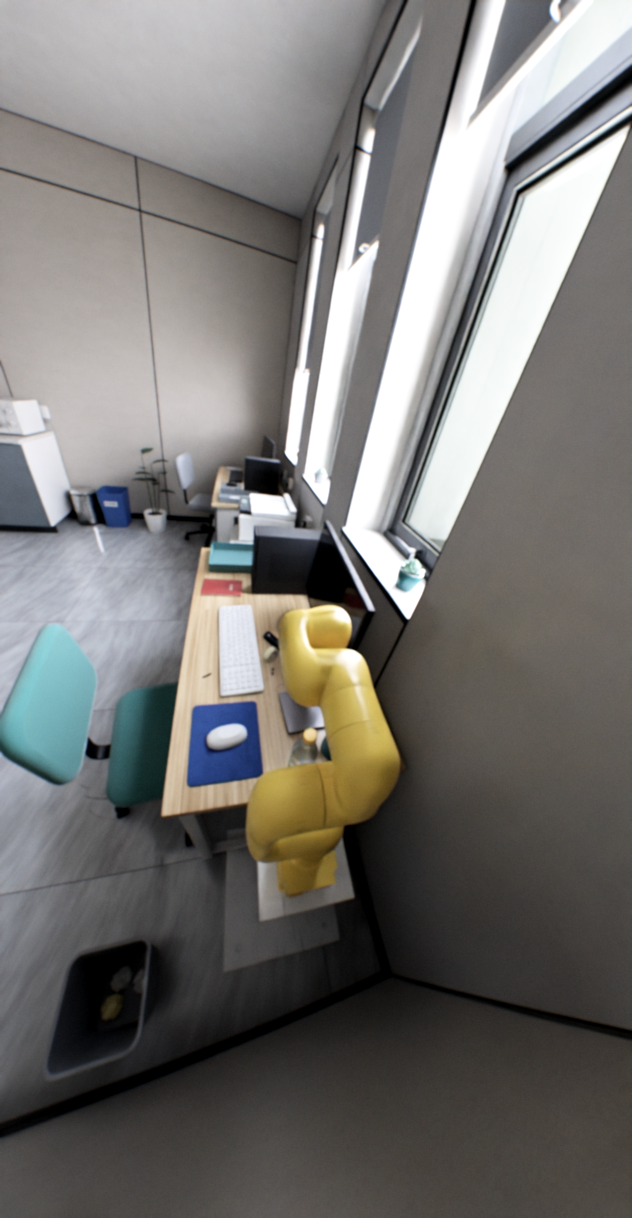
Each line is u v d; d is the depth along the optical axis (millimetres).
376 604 985
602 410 344
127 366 2401
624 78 401
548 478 420
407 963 755
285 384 2744
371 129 1053
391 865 860
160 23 951
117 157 1660
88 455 2751
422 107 644
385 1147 273
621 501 330
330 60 988
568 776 389
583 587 377
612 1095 236
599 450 351
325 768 353
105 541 2738
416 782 751
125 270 2018
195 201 1879
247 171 1672
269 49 987
